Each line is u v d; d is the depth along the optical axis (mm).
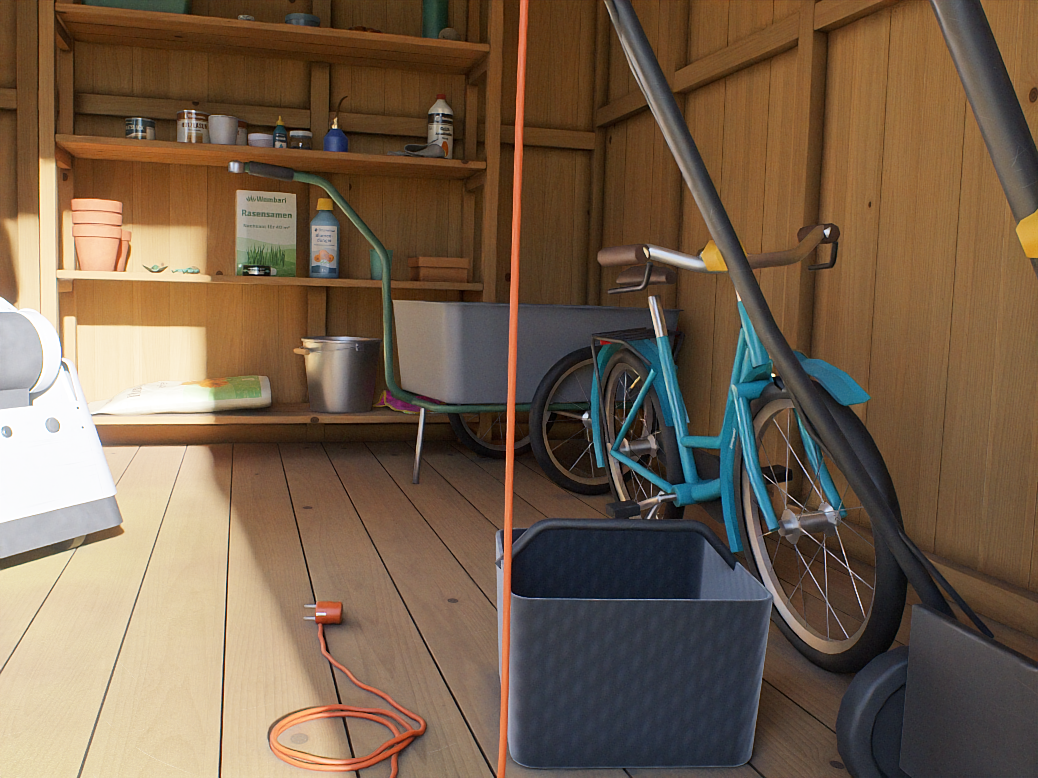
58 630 1441
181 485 2523
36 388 1789
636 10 3210
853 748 977
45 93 2642
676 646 1053
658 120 890
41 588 1636
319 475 2722
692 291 2811
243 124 3039
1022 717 778
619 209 3350
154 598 1606
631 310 2633
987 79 493
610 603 1040
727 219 894
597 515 2331
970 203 1732
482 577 1792
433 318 2499
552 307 2526
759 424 1474
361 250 3320
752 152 2478
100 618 1500
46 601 1570
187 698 1220
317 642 1433
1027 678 774
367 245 3324
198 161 3022
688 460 1774
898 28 1922
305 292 3283
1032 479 1591
